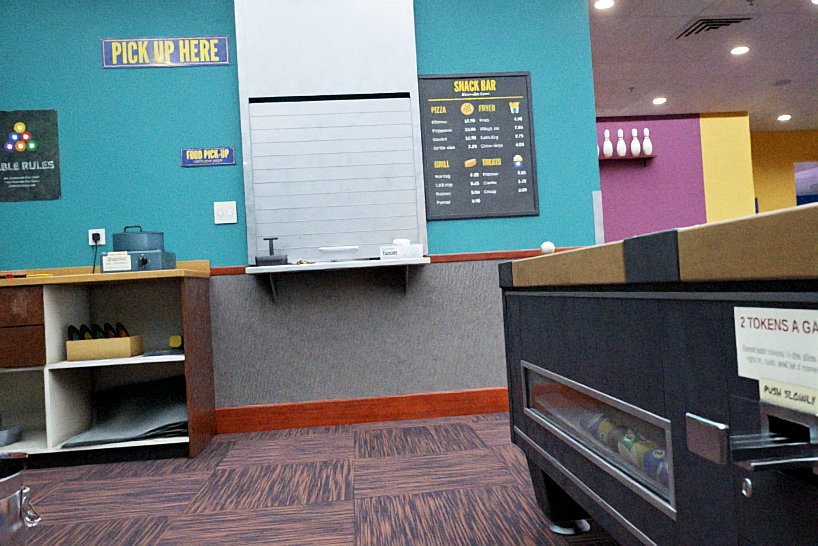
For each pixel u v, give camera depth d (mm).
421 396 3973
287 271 3683
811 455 732
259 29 3903
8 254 3803
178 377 3811
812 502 736
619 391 1272
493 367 4022
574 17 4128
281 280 3929
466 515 2256
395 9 3975
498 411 4010
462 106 4043
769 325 797
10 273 3525
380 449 3263
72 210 3840
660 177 9454
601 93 8218
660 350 1089
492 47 4078
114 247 3517
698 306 960
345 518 2299
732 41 6621
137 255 3456
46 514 2545
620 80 7728
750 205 9556
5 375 3769
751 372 839
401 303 3986
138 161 3880
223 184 3917
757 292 814
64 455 3302
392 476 2780
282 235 3893
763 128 10867
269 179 3897
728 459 717
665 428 1080
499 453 3050
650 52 6823
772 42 6723
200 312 3632
